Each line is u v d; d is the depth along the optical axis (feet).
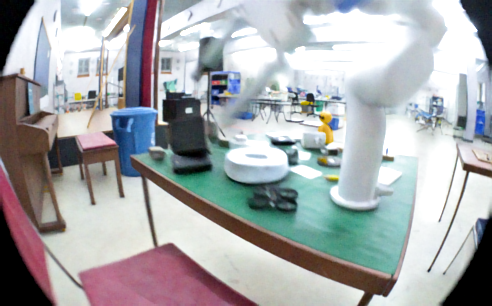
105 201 5.841
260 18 0.815
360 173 1.458
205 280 1.800
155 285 1.633
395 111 49.726
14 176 2.847
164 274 1.802
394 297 2.607
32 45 6.560
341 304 2.790
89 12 19.679
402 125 28.018
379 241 1.065
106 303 1.247
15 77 2.592
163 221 5.302
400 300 2.482
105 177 7.596
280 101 24.903
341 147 3.023
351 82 1.444
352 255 0.985
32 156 4.195
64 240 3.610
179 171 2.084
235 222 1.412
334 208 1.504
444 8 12.400
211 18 22.843
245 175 1.904
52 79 18.794
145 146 8.003
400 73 1.073
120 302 1.316
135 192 6.716
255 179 1.883
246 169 1.896
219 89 37.043
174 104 12.097
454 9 11.387
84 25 22.725
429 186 7.143
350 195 1.519
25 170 3.257
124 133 7.499
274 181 2.005
